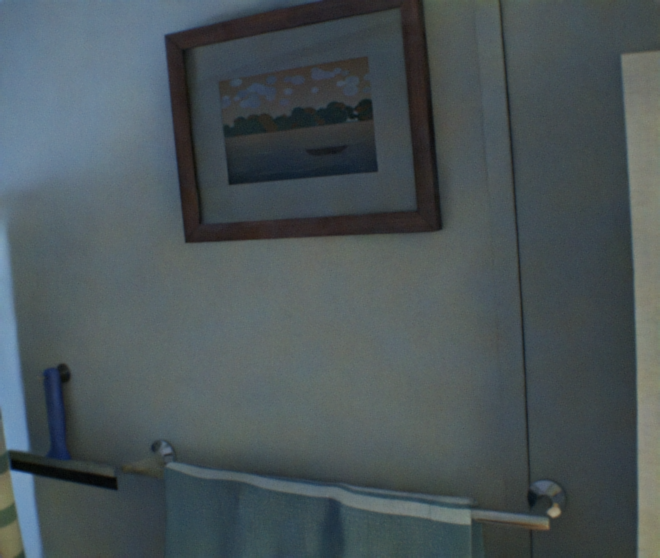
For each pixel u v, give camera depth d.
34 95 1.218
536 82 0.853
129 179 1.146
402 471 0.998
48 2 1.179
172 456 1.170
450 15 0.888
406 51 0.892
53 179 1.221
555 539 0.913
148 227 1.141
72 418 1.276
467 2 0.876
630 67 0.676
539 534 0.922
